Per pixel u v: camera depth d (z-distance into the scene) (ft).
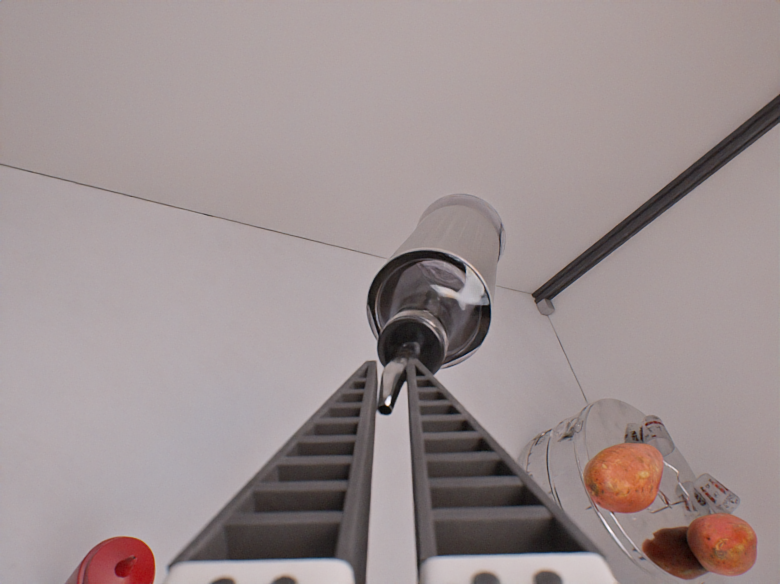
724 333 3.320
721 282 3.384
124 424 2.105
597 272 4.107
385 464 2.677
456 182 3.212
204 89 2.388
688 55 2.829
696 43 2.778
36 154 2.459
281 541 0.340
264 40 2.272
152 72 2.275
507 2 2.374
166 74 2.295
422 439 0.451
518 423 3.420
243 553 0.342
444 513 0.341
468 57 2.552
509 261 4.006
